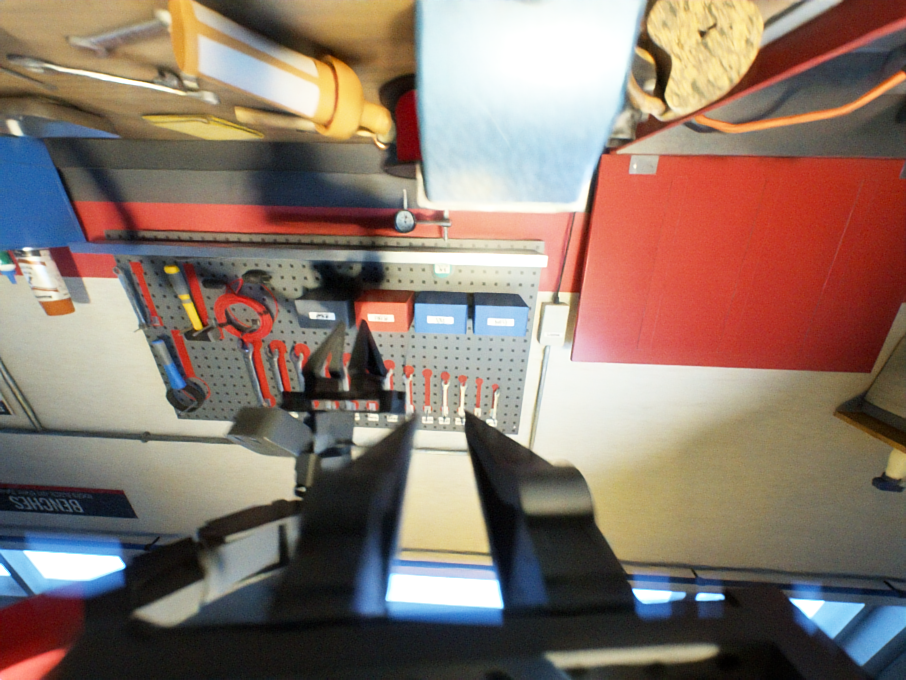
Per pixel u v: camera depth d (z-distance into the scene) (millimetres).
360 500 74
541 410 1110
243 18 294
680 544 1352
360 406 1097
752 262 805
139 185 874
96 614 174
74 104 544
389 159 793
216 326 999
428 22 141
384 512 109
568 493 77
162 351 961
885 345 957
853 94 674
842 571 1372
